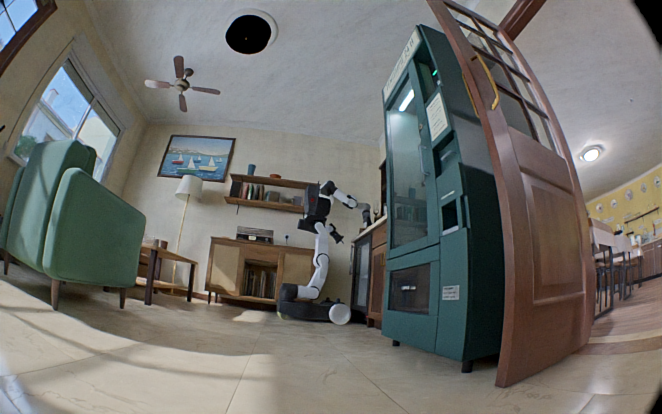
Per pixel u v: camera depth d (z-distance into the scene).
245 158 3.583
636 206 2.287
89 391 0.241
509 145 0.658
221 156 3.528
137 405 0.288
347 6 1.737
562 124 2.336
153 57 2.213
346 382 0.670
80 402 0.192
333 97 3.069
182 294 2.932
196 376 0.540
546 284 0.543
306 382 0.651
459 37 0.836
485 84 0.740
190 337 0.951
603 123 1.782
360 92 2.921
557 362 0.483
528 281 0.531
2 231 0.464
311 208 2.655
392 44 2.115
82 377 0.271
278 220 3.411
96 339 0.509
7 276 0.470
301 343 1.241
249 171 3.348
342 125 3.646
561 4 0.757
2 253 0.612
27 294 0.481
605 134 1.940
